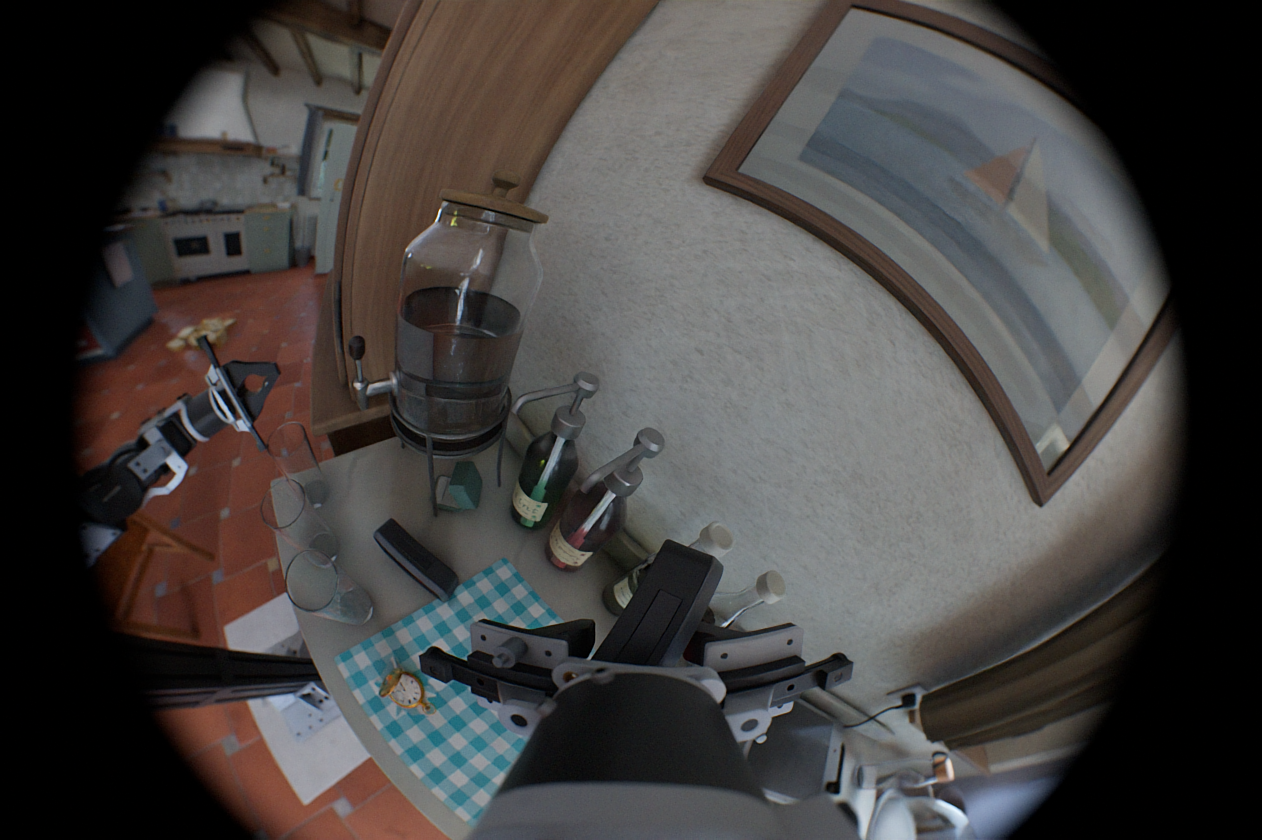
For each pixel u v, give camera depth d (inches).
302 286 50.28
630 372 14.40
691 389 12.78
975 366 4.33
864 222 5.87
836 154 5.08
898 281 5.71
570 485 17.94
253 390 21.80
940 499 6.48
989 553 4.25
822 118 4.41
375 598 7.64
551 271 15.56
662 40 5.02
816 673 2.19
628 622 4.51
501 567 13.33
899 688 6.98
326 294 18.15
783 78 3.87
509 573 13.31
